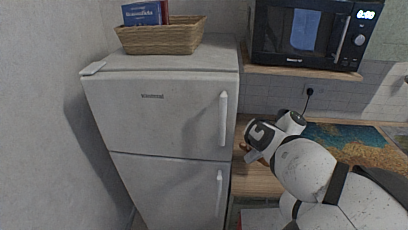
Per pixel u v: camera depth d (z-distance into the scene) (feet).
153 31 2.218
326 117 4.316
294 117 2.009
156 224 4.097
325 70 2.476
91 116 3.524
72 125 3.001
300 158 0.966
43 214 2.376
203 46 2.703
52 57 2.464
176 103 2.103
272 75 3.862
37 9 2.146
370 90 3.733
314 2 1.946
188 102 2.080
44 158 2.419
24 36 2.024
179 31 2.184
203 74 1.947
